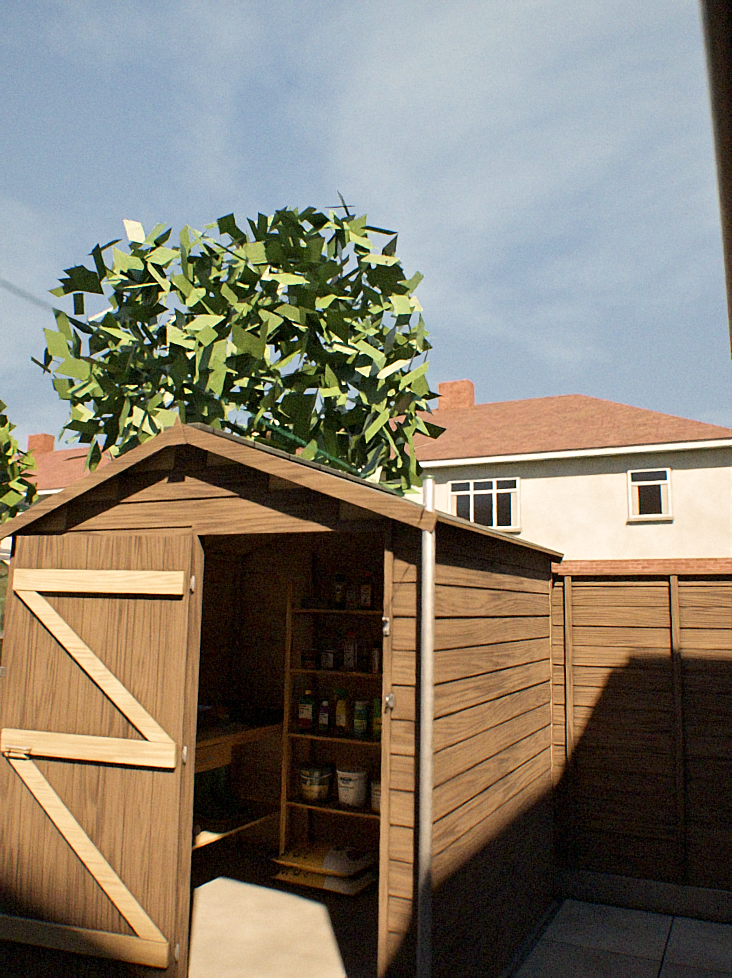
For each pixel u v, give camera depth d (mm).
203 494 3137
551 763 4084
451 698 2788
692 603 4016
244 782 4963
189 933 3498
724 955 3304
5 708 3161
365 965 3224
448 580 2821
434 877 2554
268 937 3485
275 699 4950
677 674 3977
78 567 3187
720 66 1426
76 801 3018
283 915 3748
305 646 4908
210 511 3111
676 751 3918
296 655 4928
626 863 3959
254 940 3448
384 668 2639
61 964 2921
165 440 3176
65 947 2906
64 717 3091
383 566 4739
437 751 2647
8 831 3067
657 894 3848
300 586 4995
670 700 3991
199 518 3130
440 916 2578
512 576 3594
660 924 3666
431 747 2457
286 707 4522
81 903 2943
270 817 4490
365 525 2760
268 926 3610
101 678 3060
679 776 3892
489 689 3190
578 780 4143
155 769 2963
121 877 2922
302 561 5017
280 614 5033
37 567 3237
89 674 3095
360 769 4412
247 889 4089
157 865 2897
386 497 2656
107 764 3013
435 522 2561
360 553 4827
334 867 4047
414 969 2420
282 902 3919
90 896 2939
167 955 2817
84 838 2966
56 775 3057
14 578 3227
